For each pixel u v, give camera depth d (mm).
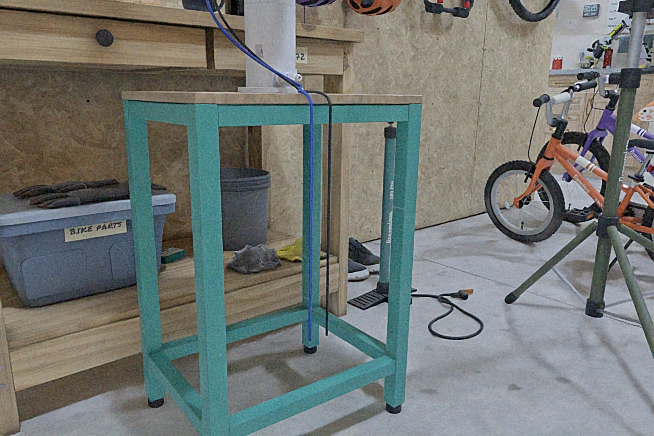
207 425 851
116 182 1390
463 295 1758
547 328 1561
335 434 1063
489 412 1144
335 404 1165
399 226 1030
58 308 1176
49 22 948
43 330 1068
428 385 1246
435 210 2720
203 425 867
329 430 1075
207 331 802
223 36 1178
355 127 2226
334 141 1504
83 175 1539
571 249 1548
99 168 1565
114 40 1027
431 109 2536
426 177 2615
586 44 4742
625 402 1188
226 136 1826
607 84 4121
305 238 1317
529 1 2913
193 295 1270
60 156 1488
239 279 1373
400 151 999
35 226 1104
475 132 2819
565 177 2796
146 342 1096
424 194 2632
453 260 2188
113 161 1588
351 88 1463
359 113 897
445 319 1613
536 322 1601
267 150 1820
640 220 2053
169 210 1298
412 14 2319
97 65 1238
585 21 4719
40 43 945
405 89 2385
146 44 1069
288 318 1315
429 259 2197
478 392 1220
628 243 2011
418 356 1383
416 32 2359
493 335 1510
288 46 936
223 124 749
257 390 1216
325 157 1546
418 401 1181
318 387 989
